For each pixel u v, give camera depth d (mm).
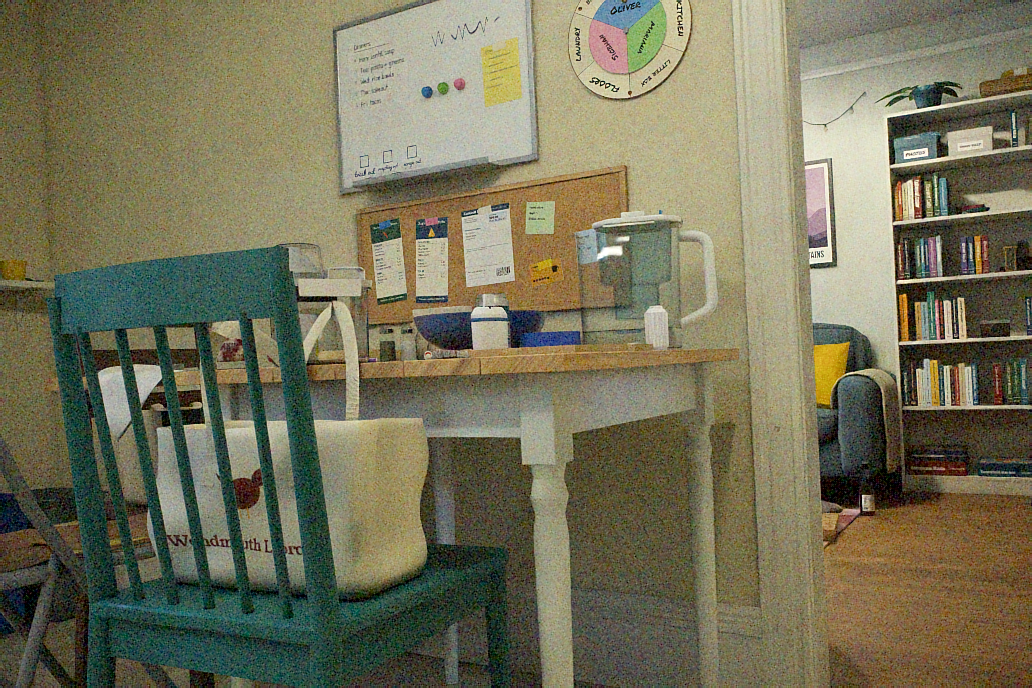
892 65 4739
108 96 2937
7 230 2996
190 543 1194
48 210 3119
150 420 1912
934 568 2902
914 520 3710
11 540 1530
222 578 1171
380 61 2326
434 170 2161
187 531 1189
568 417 1214
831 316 4914
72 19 3035
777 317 1794
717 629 1733
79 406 1129
